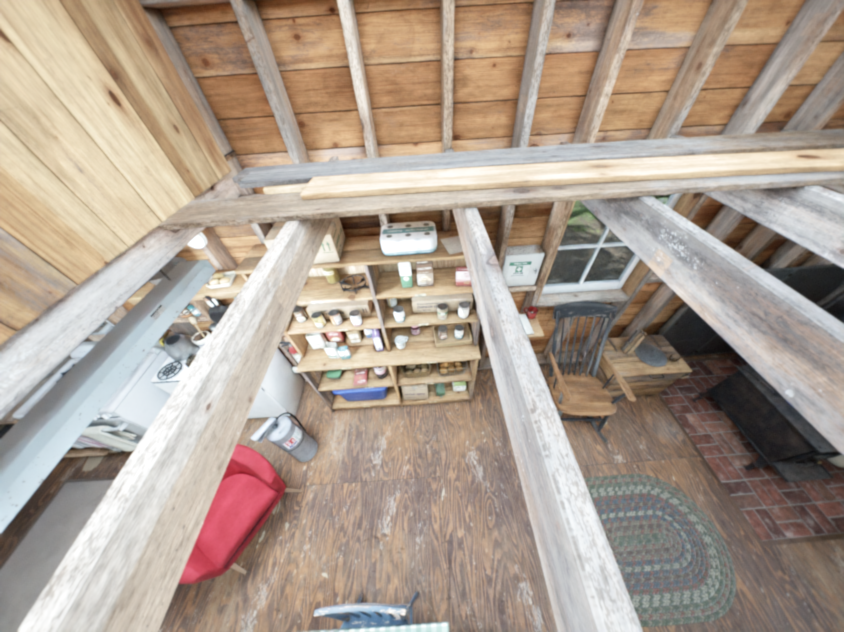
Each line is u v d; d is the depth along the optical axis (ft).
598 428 7.931
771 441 6.751
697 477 7.299
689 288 2.418
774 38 3.977
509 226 5.604
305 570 6.355
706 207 6.034
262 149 4.730
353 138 4.685
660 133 4.624
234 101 4.212
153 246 3.181
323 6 3.533
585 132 4.493
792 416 6.371
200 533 5.764
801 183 2.889
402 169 3.409
